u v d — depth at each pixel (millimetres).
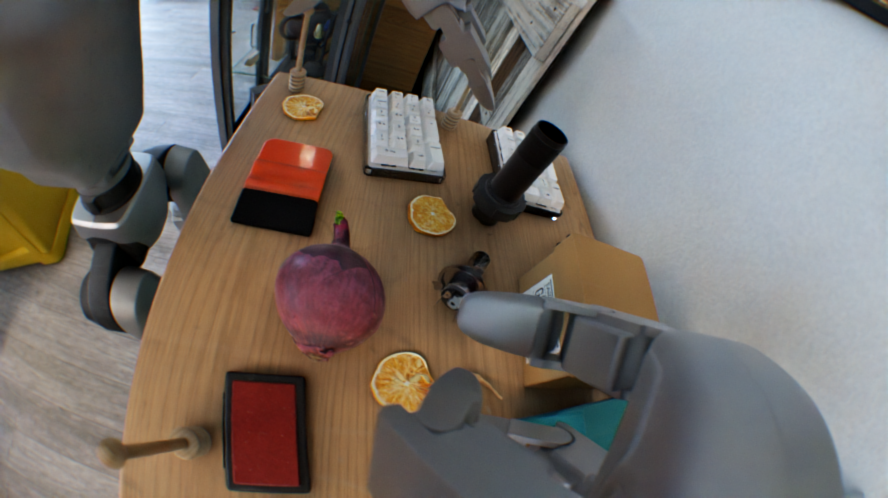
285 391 172
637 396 63
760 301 201
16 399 336
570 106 531
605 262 245
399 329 239
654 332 83
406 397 210
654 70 348
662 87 336
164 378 148
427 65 1825
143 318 281
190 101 1225
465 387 92
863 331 104
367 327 177
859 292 114
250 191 236
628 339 84
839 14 99
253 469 138
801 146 170
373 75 1587
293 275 160
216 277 198
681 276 290
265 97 306
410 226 293
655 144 346
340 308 161
